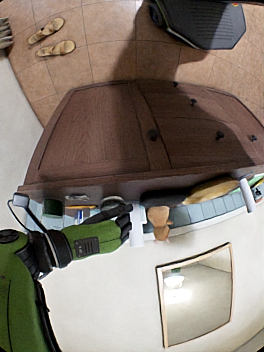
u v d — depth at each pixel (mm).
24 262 80
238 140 371
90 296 416
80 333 242
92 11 208
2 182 452
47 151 358
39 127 847
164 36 397
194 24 199
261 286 270
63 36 315
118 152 344
